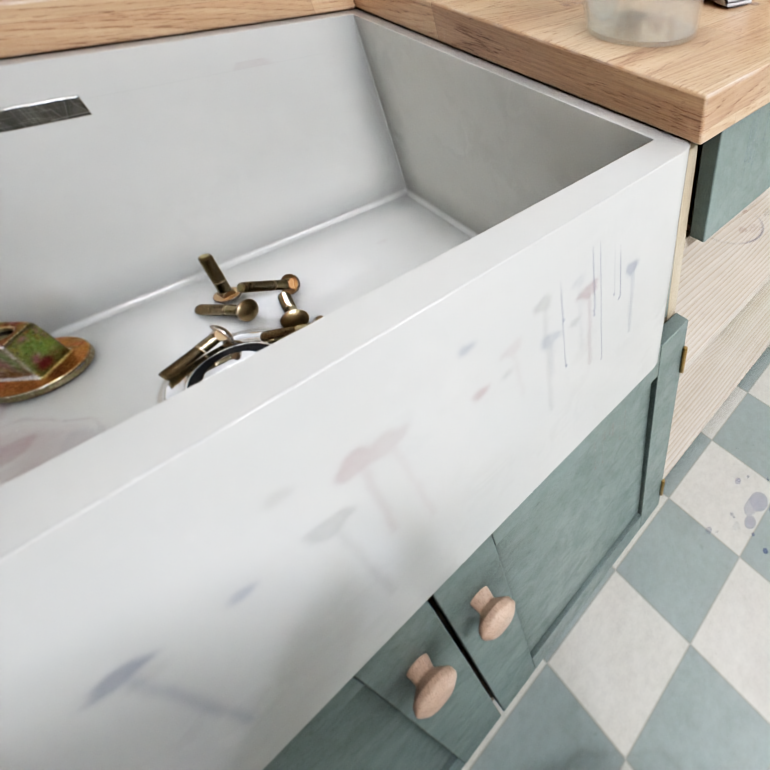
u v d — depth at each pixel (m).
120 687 0.197
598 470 0.589
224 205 0.546
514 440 0.349
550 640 0.718
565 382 0.371
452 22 0.475
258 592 0.228
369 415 0.230
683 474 1.051
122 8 0.442
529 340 0.306
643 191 0.334
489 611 0.437
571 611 0.741
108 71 0.442
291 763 0.356
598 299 0.353
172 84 0.475
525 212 0.287
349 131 0.611
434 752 0.567
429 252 0.605
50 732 0.184
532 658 0.688
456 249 0.259
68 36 0.426
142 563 0.180
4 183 0.427
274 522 0.217
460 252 0.257
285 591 0.241
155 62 0.461
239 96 0.516
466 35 0.471
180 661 0.213
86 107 0.441
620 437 0.600
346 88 0.589
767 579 0.911
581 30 0.435
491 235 0.269
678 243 0.515
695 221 0.506
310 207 0.614
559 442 0.412
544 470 0.414
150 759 0.226
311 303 0.533
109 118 0.454
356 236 0.622
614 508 0.714
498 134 0.495
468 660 0.716
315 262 0.582
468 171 0.569
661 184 0.349
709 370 1.117
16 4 0.401
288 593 0.243
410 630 0.387
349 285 0.556
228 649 0.231
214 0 0.482
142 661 0.199
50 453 0.403
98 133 0.453
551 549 0.580
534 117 0.446
